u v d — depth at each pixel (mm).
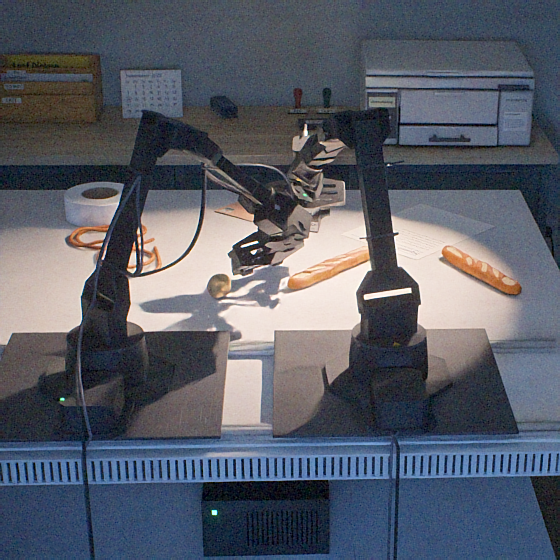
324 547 2686
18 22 3527
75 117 3454
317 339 2296
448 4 3609
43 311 2435
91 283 2081
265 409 2114
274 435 1987
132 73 3506
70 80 3495
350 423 2025
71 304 2467
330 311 2470
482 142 3346
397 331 2123
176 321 2411
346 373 2160
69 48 3569
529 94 3311
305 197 2460
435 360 2212
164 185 3293
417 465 2016
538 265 2707
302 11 3582
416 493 2916
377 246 2095
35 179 3256
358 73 3671
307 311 2467
